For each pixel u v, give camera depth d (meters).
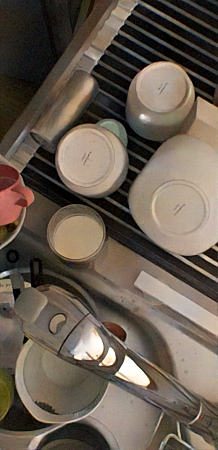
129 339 0.765
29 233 0.618
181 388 0.471
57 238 0.546
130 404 0.745
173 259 0.599
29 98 1.575
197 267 0.587
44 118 0.584
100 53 0.652
